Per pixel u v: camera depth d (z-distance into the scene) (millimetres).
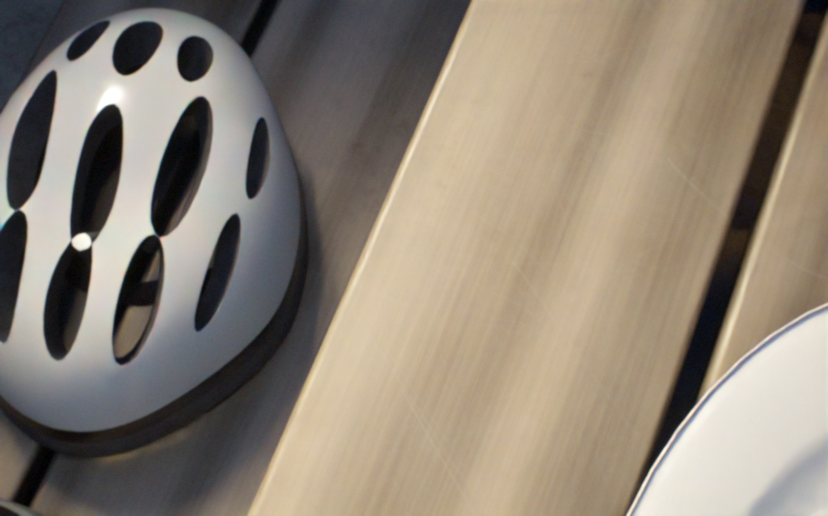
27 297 749
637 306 565
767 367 529
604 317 563
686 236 576
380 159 907
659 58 605
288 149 853
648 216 579
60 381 756
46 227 756
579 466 542
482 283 568
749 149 590
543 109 596
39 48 934
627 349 558
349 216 892
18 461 836
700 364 1266
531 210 579
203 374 791
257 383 854
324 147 909
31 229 756
